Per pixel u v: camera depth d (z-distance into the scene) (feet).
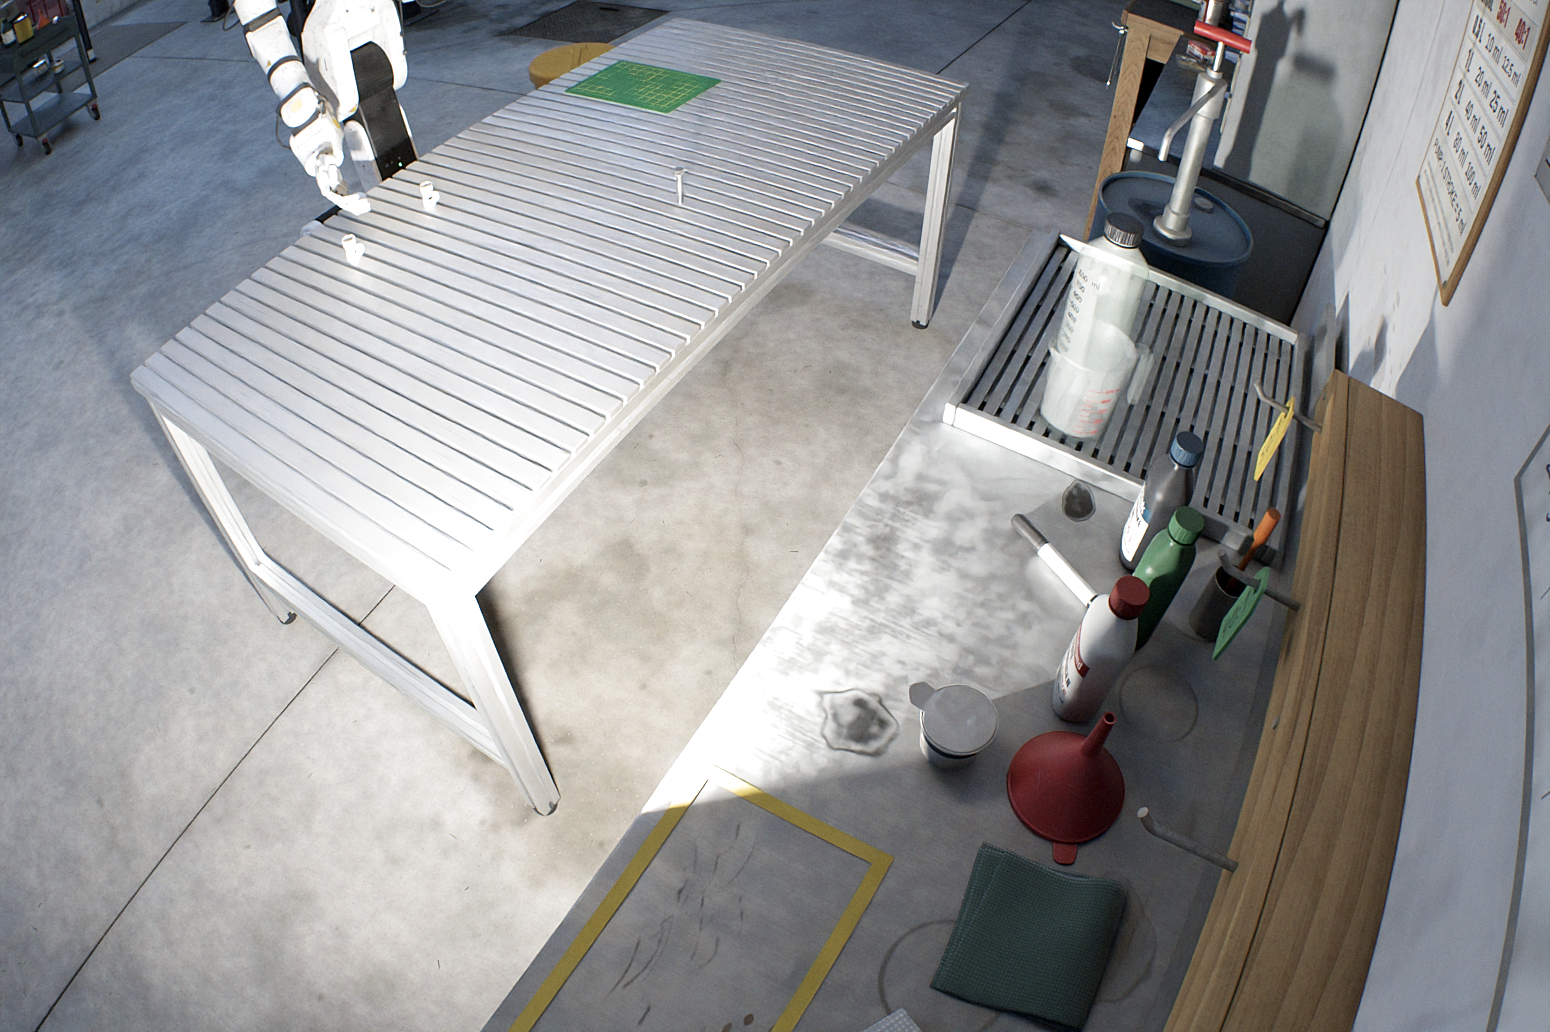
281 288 4.921
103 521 7.056
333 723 5.896
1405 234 2.905
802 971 2.243
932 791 2.578
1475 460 1.723
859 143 5.857
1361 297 3.507
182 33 17.228
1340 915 1.346
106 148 12.796
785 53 6.944
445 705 5.246
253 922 4.915
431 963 4.866
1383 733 1.586
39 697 5.841
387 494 3.872
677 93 6.378
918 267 8.027
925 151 10.869
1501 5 1.755
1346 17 3.807
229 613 6.456
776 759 2.652
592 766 5.764
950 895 2.371
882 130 6.000
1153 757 2.615
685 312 4.634
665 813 2.537
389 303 4.758
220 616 6.435
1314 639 1.748
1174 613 2.956
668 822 2.520
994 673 2.827
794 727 2.718
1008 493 3.301
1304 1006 1.242
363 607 6.523
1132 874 2.376
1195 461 2.697
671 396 7.923
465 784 5.654
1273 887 1.403
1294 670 1.726
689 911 2.354
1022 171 10.642
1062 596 3.010
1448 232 2.244
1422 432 2.182
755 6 14.562
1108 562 3.099
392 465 3.976
